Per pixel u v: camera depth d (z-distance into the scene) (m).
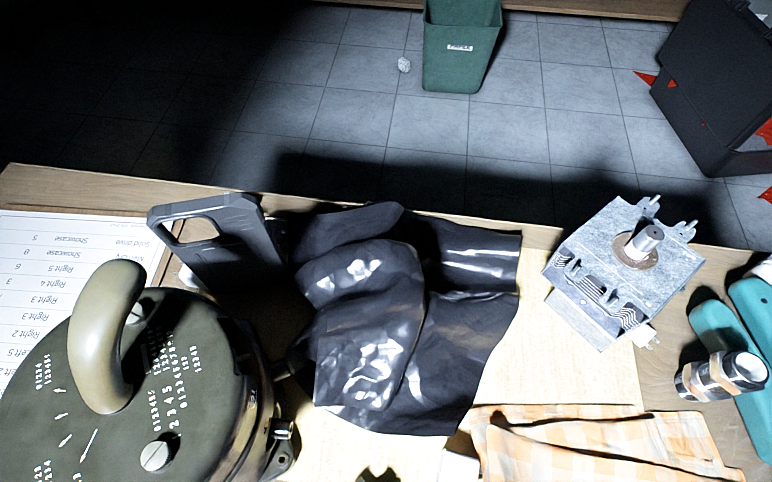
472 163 1.481
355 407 0.349
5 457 0.227
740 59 1.210
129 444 0.230
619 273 0.330
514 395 0.364
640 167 1.466
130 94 1.687
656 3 1.656
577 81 1.713
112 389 0.225
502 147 1.521
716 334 0.360
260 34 1.900
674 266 0.333
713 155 1.383
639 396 0.363
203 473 0.228
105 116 1.620
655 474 0.323
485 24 1.591
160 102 1.661
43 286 0.420
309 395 0.360
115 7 2.025
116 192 0.488
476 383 0.368
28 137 1.563
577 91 1.680
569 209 1.372
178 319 0.269
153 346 0.259
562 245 0.346
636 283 0.325
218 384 0.248
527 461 0.329
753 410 0.332
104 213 0.468
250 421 0.263
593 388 0.367
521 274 0.426
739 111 1.227
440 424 0.326
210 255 0.340
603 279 0.327
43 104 1.659
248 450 0.267
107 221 0.461
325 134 1.561
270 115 1.617
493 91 1.683
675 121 1.536
